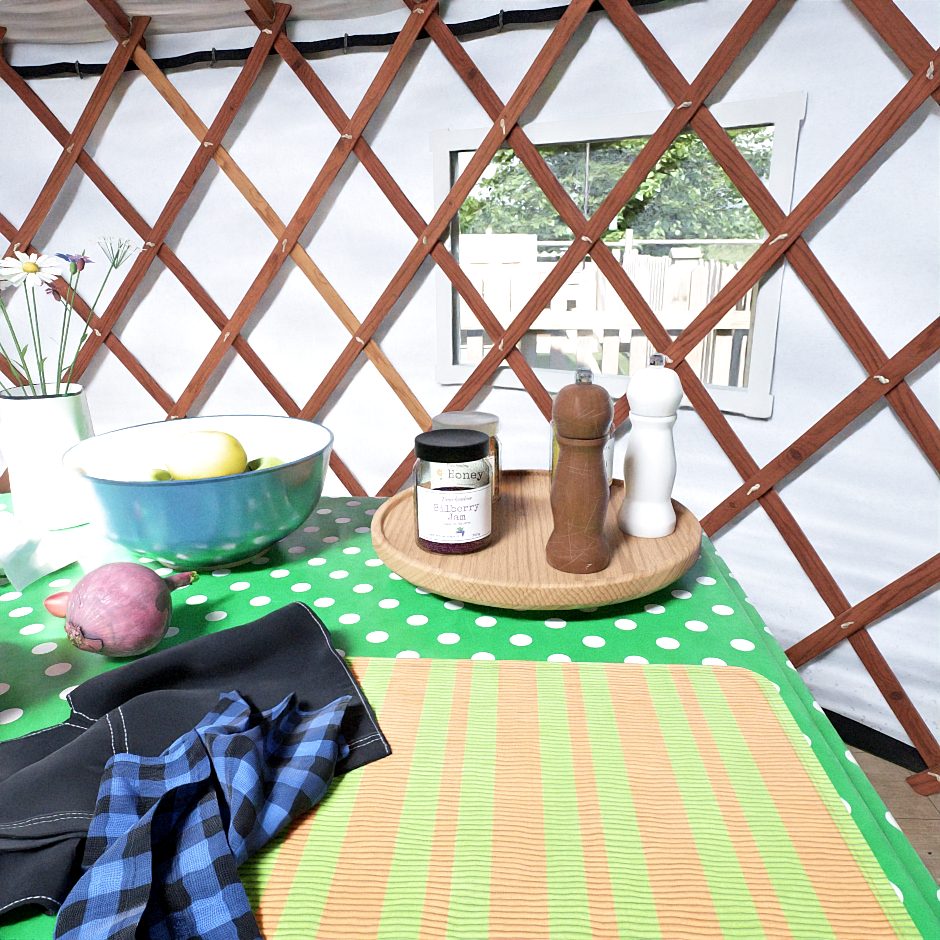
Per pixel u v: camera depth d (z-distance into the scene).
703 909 0.336
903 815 1.402
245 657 0.507
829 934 0.324
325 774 0.405
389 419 2.061
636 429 0.655
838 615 1.504
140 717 0.450
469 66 1.674
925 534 1.394
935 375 1.329
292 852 0.370
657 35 1.497
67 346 2.256
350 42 1.792
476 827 0.385
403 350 1.995
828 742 0.502
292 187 1.974
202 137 1.968
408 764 0.432
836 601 1.500
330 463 2.133
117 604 0.517
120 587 0.522
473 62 1.673
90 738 0.424
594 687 0.505
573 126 1.617
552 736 0.455
